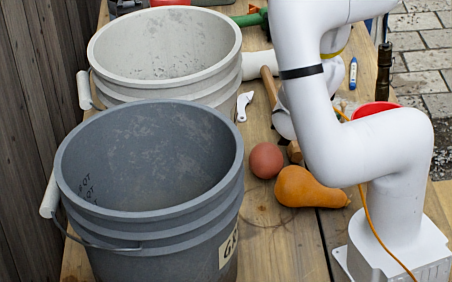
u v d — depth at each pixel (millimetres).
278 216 1245
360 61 1602
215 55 1350
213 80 1181
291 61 921
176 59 1389
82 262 1190
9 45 1227
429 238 1078
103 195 1142
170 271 992
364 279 1079
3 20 1201
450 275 1119
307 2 907
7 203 1140
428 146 970
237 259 1175
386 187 1003
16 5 1292
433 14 3372
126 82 1152
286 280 1134
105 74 1172
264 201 1276
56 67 1600
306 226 1222
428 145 970
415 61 3072
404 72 3018
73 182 1057
